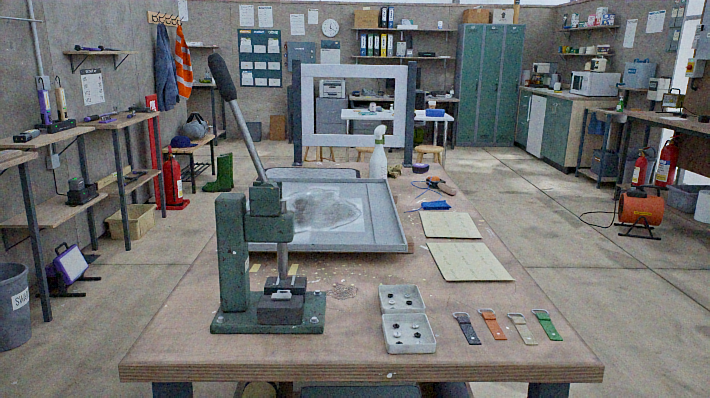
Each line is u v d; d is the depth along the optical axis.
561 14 7.768
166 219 4.394
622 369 2.428
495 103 7.842
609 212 4.790
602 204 5.061
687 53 5.538
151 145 4.481
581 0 7.096
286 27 7.902
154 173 4.199
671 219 4.641
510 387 2.276
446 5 7.855
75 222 3.479
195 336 1.043
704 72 4.750
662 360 2.508
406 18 7.904
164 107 4.989
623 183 5.192
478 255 1.472
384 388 1.659
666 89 5.178
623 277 3.420
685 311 2.989
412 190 2.159
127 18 4.272
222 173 5.203
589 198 5.262
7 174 2.790
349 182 2.084
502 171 6.389
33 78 3.011
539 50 8.080
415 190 2.160
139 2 4.516
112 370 2.351
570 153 6.205
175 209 4.641
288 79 8.115
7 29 2.789
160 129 5.028
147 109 4.112
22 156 2.427
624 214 4.165
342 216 1.659
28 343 2.557
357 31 7.789
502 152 7.603
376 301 1.199
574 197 5.289
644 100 5.597
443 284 1.293
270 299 1.075
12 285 2.436
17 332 2.506
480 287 1.280
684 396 2.252
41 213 2.900
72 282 3.012
